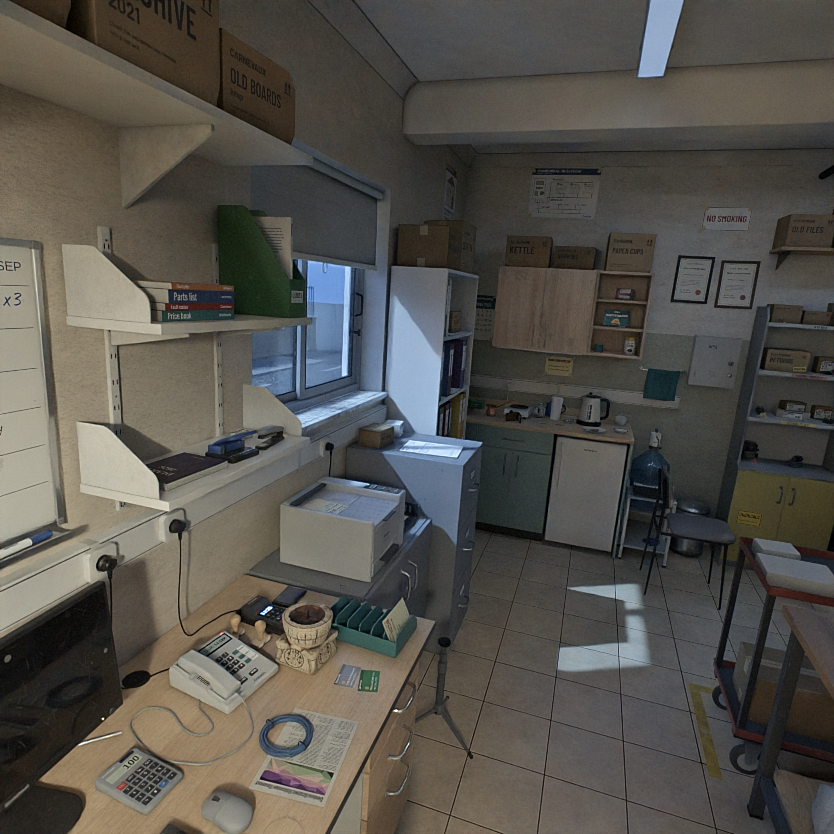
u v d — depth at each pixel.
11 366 1.107
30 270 1.118
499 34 2.280
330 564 2.018
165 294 1.192
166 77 1.035
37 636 1.007
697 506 4.044
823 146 3.493
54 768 1.172
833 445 3.793
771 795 1.886
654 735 2.357
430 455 2.671
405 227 2.947
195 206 1.552
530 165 4.156
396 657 1.597
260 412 1.846
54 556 1.252
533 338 4.120
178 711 1.348
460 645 2.881
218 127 1.229
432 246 2.927
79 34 0.891
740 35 2.163
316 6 1.984
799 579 2.016
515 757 2.199
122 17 0.926
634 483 4.129
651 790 2.088
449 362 3.248
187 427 1.638
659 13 1.901
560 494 4.013
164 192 1.438
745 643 2.386
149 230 1.408
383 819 1.649
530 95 2.688
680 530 3.378
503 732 2.322
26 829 1.026
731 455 4.004
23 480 1.162
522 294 4.082
